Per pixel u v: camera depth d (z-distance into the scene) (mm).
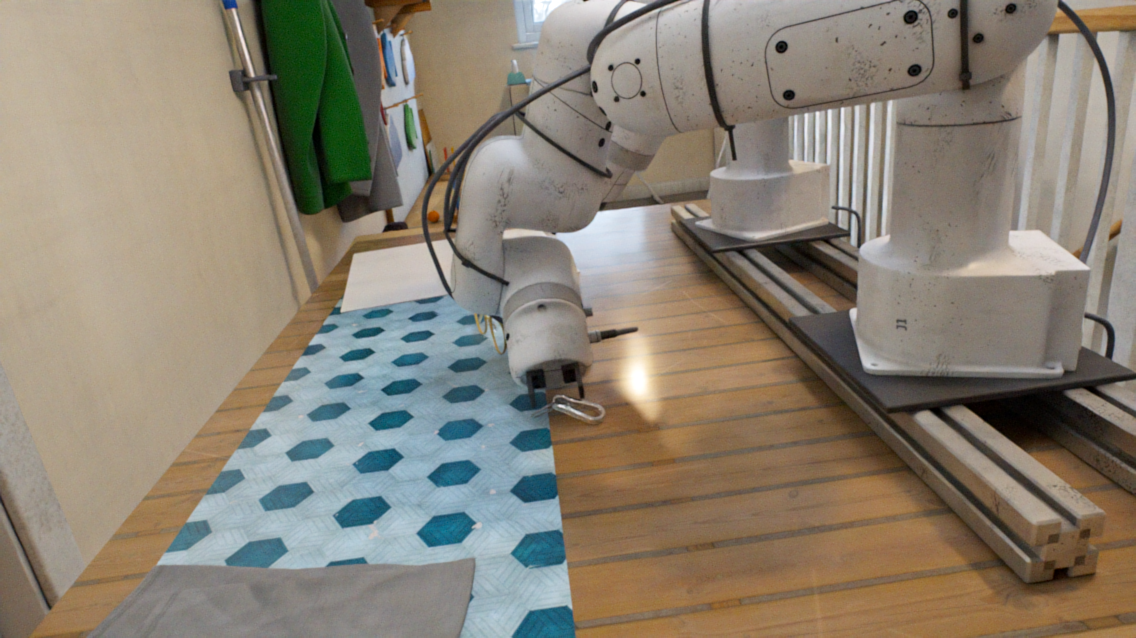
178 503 542
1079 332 486
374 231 2563
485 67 4626
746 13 417
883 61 394
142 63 1035
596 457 542
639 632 375
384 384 709
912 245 518
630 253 1070
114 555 488
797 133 3575
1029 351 490
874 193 2915
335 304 982
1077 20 543
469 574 418
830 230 904
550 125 594
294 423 648
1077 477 459
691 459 526
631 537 449
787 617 374
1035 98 1951
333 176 1615
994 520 404
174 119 1114
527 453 556
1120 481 444
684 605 390
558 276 655
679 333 756
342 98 1594
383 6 2995
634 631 376
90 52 905
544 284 643
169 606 425
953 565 397
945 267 501
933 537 420
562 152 601
